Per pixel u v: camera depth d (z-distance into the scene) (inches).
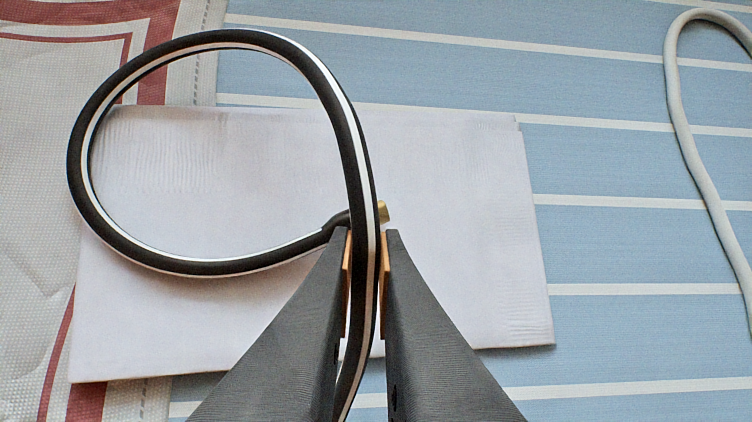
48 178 6.37
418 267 6.74
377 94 7.70
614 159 8.17
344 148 4.14
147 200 6.26
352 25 8.02
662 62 9.05
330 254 3.63
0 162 6.30
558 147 8.03
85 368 5.55
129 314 5.83
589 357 7.02
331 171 6.88
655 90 8.81
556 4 9.00
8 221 6.10
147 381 5.85
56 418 5.58
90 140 6.13
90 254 5.91
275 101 7.34
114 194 6.19
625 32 9.11
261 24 7.70
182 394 5.91
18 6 6.99
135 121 6.54
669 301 7.54
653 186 8.15
